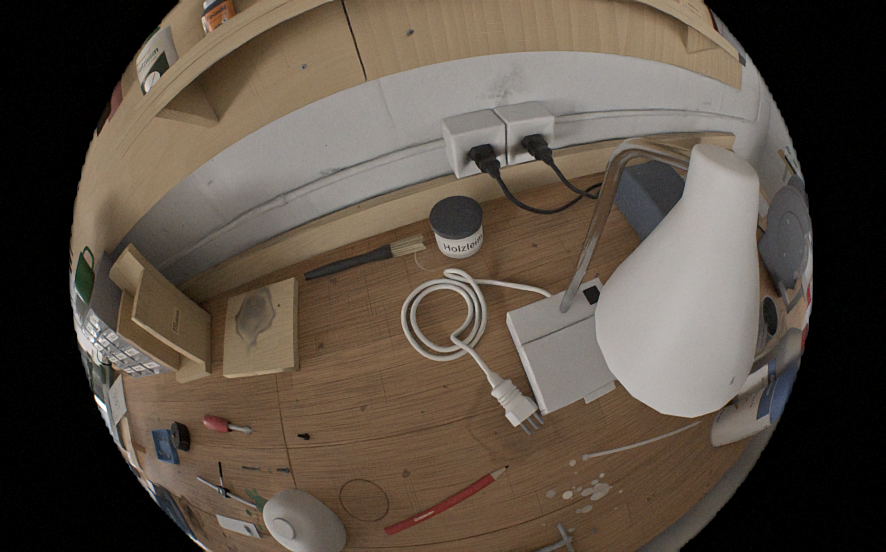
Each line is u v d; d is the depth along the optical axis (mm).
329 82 277
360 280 452
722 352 78
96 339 220
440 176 475
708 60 272
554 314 343
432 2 225
